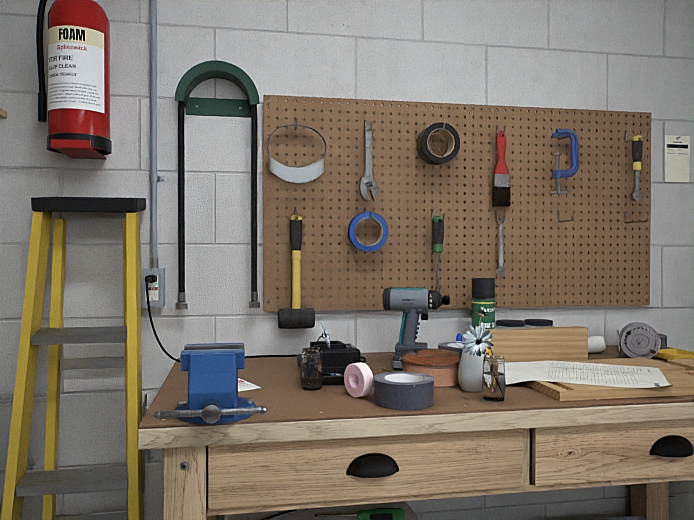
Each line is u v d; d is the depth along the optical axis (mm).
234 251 1681
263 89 1689
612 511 1900
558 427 1206
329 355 1487
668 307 1924
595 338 1724
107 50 1509
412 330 1501
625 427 1232
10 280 1581
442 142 1758
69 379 1610
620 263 1864
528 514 1849
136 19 1627
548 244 1821
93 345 1619
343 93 1729
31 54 1582
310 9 1709
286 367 1525
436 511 1797
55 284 1523
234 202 1680
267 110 1667
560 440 1207
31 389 1419
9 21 1571
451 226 1766
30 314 1405
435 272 1760
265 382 1354
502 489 1203
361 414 1093
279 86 1697
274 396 1226
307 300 1694
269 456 1105
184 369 966
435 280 1760
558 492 1866
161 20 1638
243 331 1689
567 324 1863
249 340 1692
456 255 1770
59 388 1537
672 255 1924
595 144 1844
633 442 1236
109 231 1622
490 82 1807
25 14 1578
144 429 1023
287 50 1699
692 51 1926
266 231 1671
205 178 1665
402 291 1504
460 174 1769
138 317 1472
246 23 1678
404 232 1741
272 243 1675
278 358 1651
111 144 1537
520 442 1192
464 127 1769
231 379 957
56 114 1446
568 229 1832
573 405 1163
